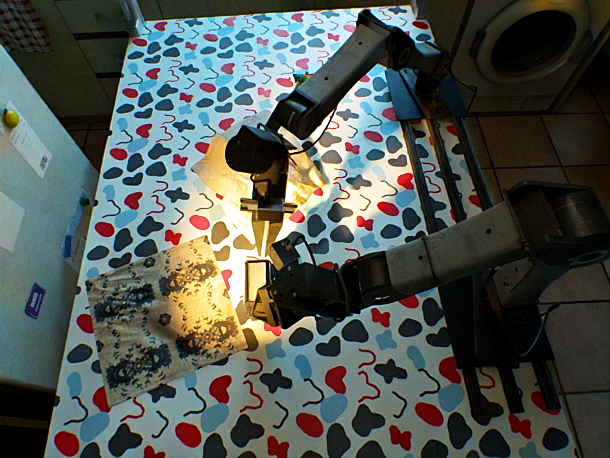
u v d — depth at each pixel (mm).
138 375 788
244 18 1320
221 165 997
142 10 1553
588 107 2146
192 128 1094
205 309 851
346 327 830
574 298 1641
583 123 2092
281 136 742
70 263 1033
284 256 668
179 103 1139
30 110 898
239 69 1203
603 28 1729
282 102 699
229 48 1249
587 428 1411
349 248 916
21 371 838
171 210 970
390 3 1564
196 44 1261
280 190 726
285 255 670
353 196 982
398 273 536
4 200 808
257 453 722
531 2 1544
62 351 984
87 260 909
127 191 998
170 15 1576
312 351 807
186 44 1261
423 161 1031
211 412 756
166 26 1306
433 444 725
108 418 752
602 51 2361
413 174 1007
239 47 1251
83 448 728
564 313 1612
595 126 2082
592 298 1640
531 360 768
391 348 808
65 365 799
